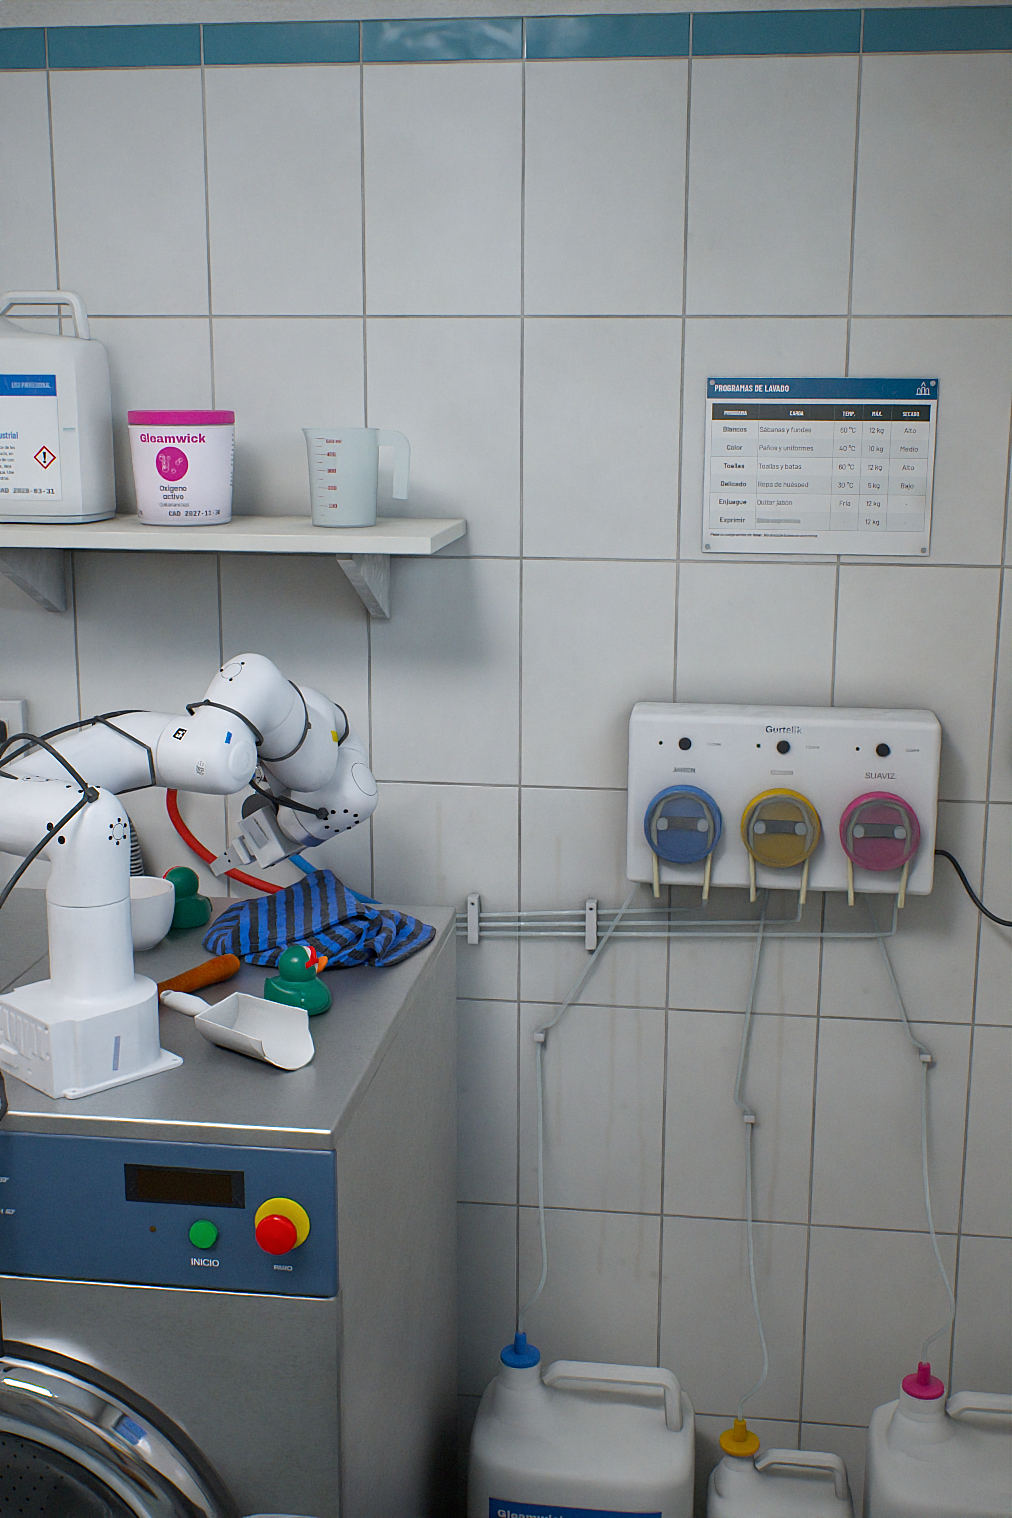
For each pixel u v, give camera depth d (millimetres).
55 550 2306
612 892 2336
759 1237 2414
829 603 2217
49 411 2102
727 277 2149
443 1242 2256
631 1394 2337
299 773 1964
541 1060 2400
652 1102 2392
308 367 2240
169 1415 1694
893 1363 2427
